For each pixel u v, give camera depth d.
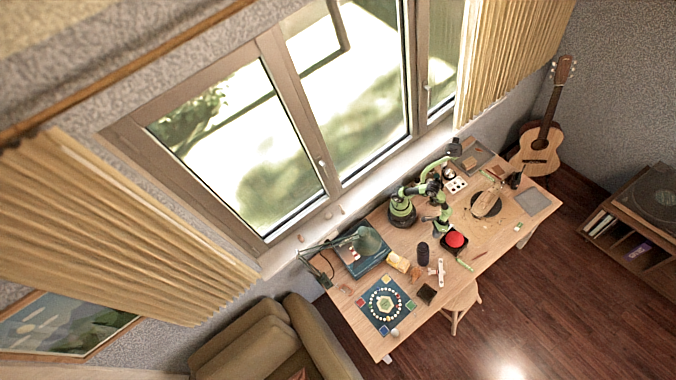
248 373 1.990
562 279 2.544
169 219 1.164
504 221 2.057
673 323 2.310
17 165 0.841
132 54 0.879
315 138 1.572
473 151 2.329
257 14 0.996
